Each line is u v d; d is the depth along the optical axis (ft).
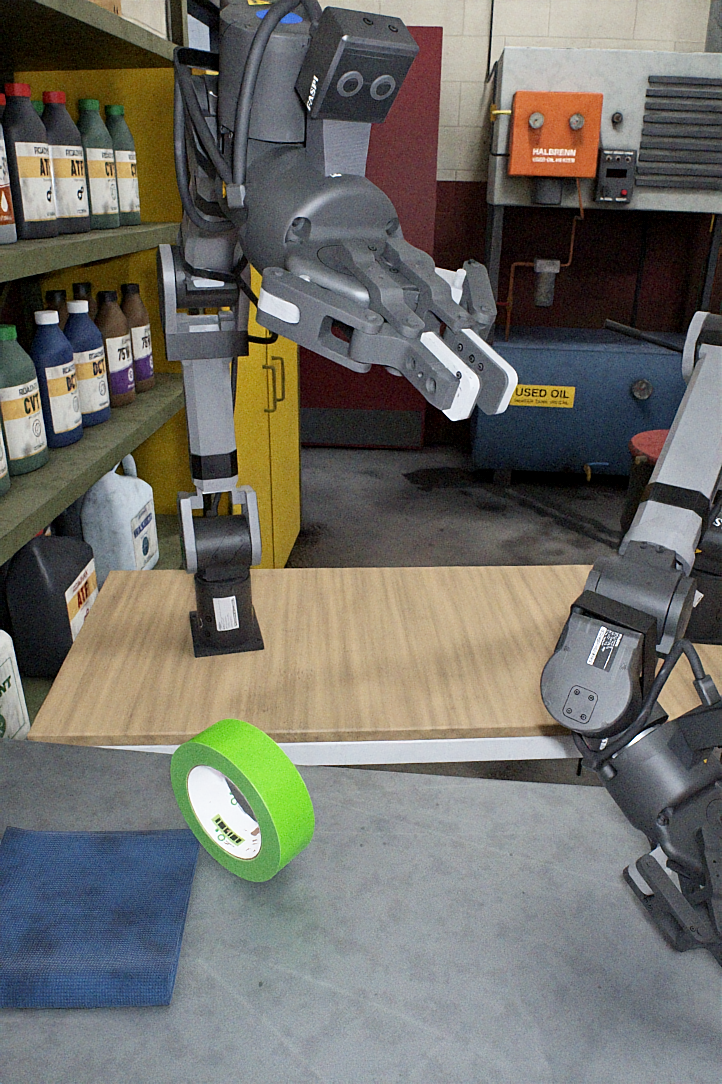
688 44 11.756
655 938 1.755
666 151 10.537
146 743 2.512
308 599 3.315
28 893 1.813
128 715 2.577
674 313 13.490
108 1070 1.463
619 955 1.715
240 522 2.814
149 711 2.599
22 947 1.678
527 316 13.768
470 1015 1.585
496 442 12.539
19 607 4.335
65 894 1.814
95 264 6.191
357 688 2.741
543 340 12.435
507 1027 1.561
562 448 12.473
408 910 1.825
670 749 1.688
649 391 11.857
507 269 13.467
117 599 3.286
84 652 2.914
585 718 1.616
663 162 10.599
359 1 11.962
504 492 12.519
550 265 11.588
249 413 7.535
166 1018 1.566
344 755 2.583
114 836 1.971
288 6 1.184
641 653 1.685
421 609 3.253
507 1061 1.496
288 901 1.842
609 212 12.914
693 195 10.735
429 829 2.061
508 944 1.742
